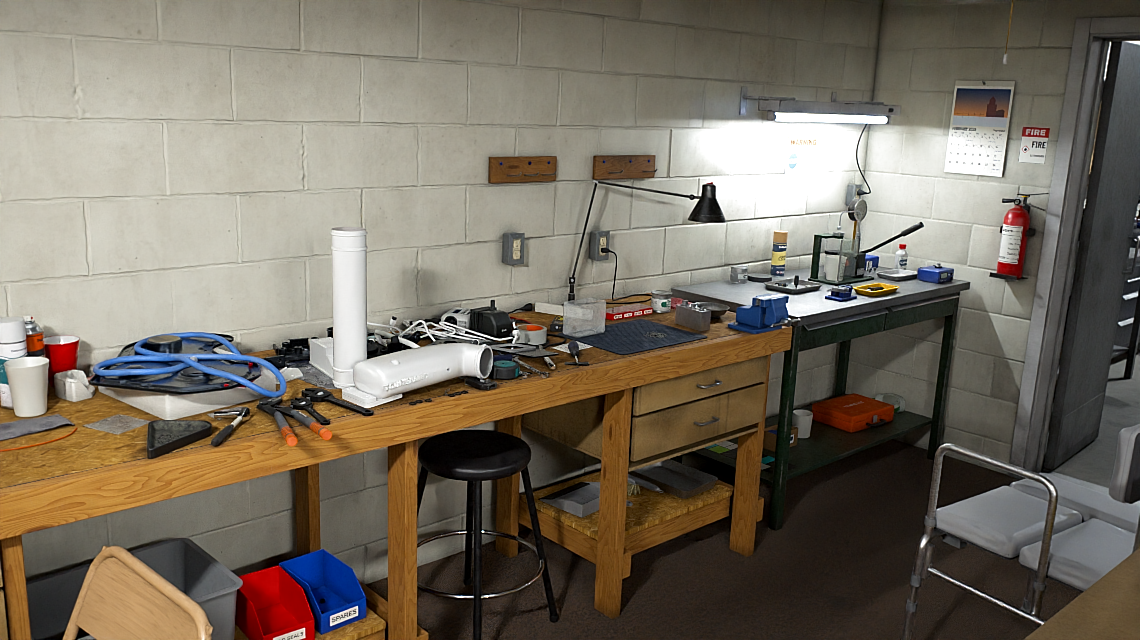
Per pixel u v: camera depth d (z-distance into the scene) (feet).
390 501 8.405
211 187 8.876
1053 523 8.314
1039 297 14.342
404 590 8.411
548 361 9.235
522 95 11.091
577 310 11.364
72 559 8.676
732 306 12.697
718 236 13.985
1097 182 14.243
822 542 12.449
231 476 6.951
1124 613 5.201
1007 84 14.321
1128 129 14.806
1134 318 20.725
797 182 15.042
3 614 6.153
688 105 13.017
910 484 14.510
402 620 8.501
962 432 15.545
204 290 9.017
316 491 9.672
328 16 9.321
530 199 11.464
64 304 8.222
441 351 8.348
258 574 8.741
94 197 8.221
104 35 8.030
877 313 13.295
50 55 7.789
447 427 8.203
